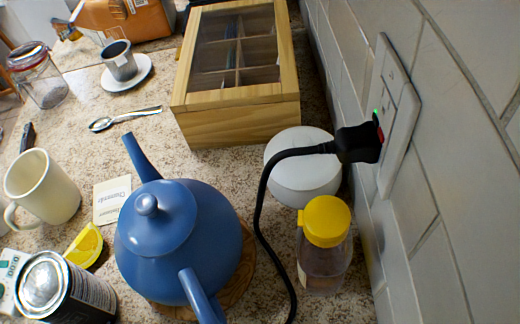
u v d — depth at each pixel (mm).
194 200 318
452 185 154
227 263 327
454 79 138
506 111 106
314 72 583
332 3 366
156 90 608
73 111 610
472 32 116
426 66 165
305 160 385
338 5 339
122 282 405
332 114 492
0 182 531
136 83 607
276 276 391
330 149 259
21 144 533
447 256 165
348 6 301
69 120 597
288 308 367
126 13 626
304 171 380
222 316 323
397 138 213
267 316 365
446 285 167
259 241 419
